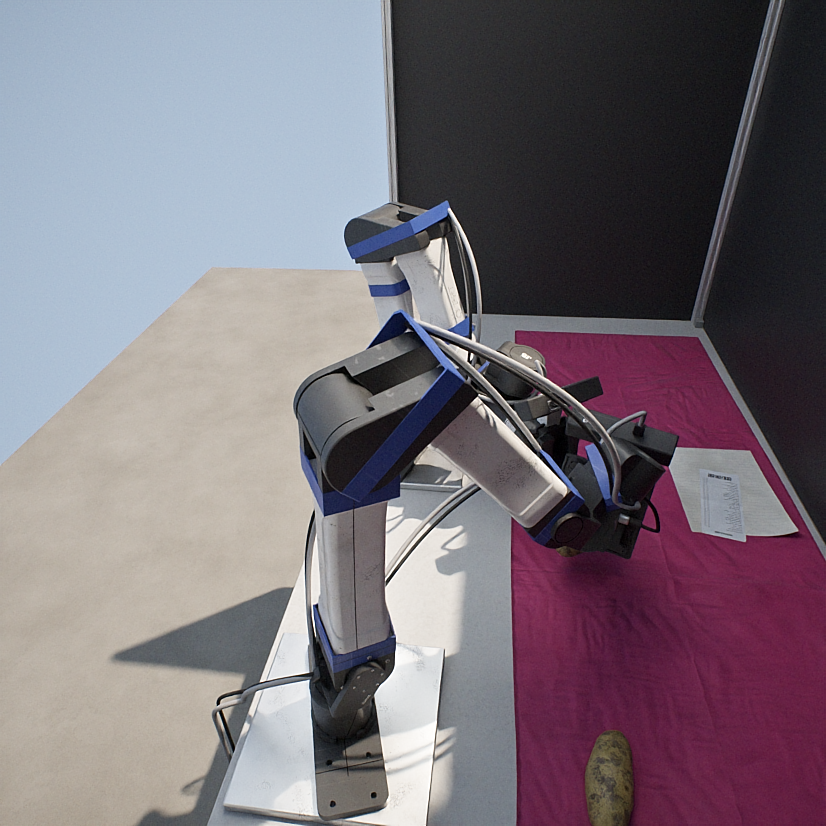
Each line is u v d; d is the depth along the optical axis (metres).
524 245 1.452
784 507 0.958
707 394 1.228
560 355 1.373
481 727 0.683
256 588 1.883
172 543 2.048
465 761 0.654
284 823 0.608
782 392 1.051
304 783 0.627
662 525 0.932
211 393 2.823
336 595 0.542
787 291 1.053
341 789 0.612
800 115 1.041
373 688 0.604
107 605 1.843
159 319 3.492
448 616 0.806
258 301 3.668
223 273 4.056
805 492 0.958
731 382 1.265
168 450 2.472
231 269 4.113
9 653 1.715
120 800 1.392
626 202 1.369
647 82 1.238
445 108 1.311
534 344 1.419
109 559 1.995
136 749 1.486
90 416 2.689
